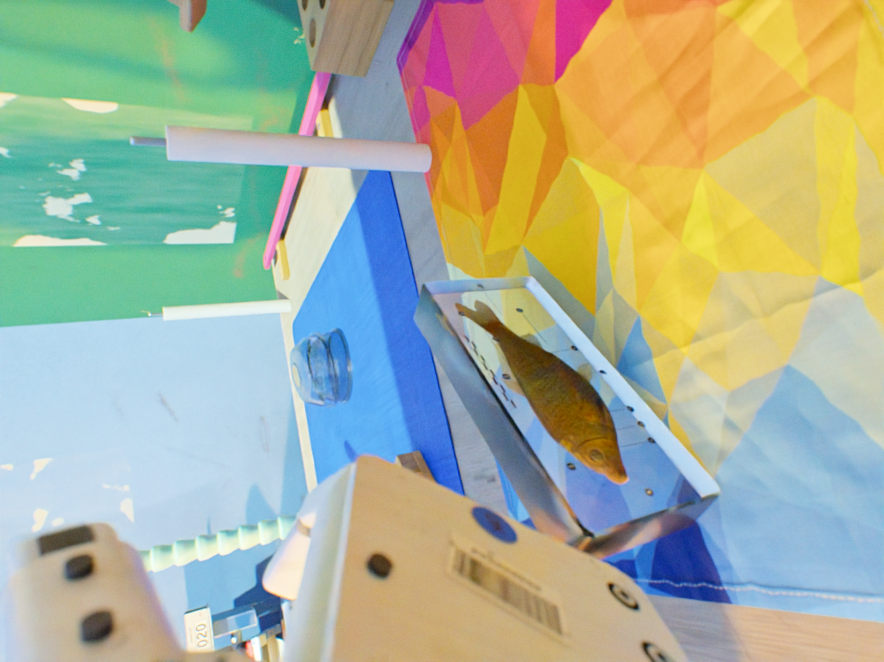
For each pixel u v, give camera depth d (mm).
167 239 1049
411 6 450
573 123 292
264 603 1240
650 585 273
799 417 201
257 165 894
